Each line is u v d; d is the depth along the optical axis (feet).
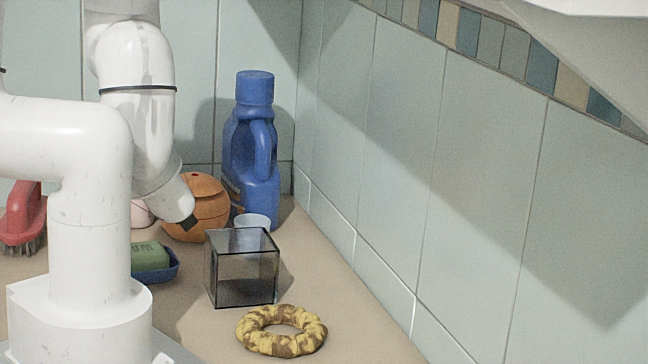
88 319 2.929
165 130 3.145
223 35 4.623
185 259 4.124
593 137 2.445
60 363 2.928
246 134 4.432
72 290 2.911
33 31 4.310
